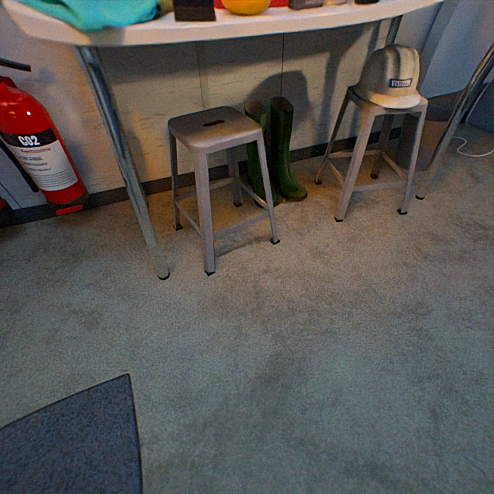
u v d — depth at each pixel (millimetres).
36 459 728
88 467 706
